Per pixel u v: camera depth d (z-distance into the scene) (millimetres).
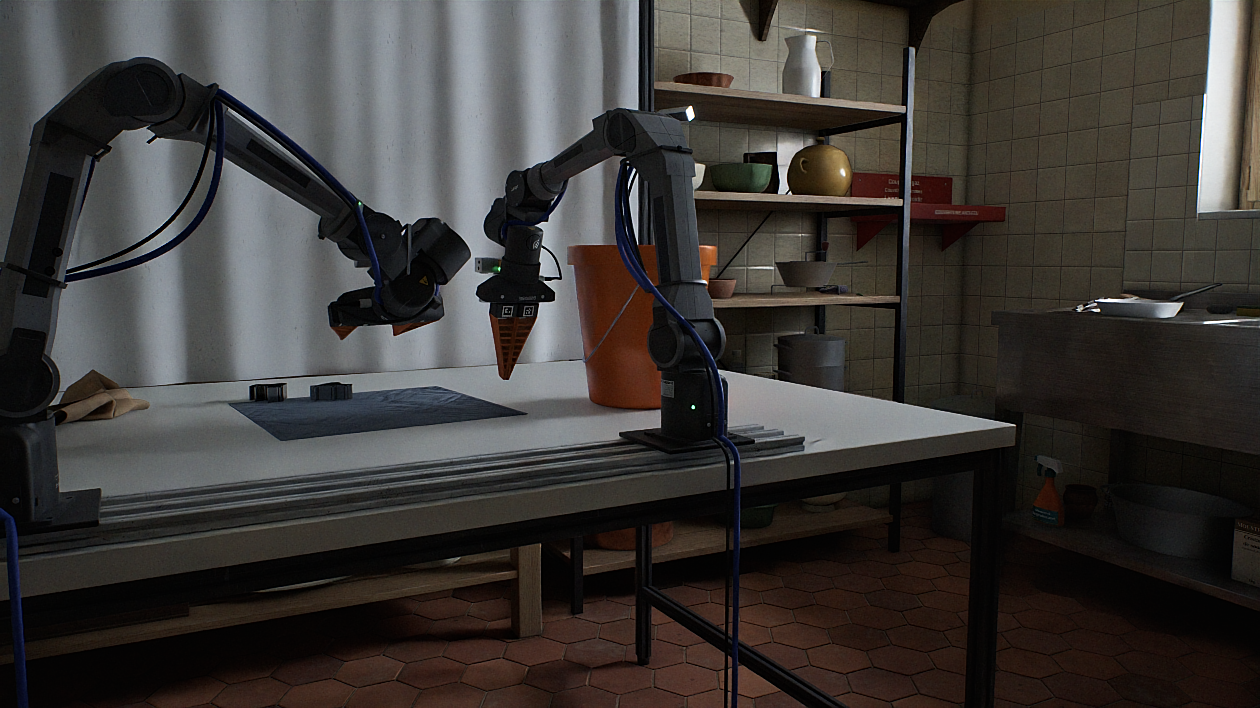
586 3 2187
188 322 1844
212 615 2209
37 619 781
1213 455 3054
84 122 797
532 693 2231
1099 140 3373
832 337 3251
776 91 3453
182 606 2195
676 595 2878
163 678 2308
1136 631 2599
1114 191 3329
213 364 1863
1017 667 2371
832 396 1666
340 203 984
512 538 997
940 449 1307
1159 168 3166
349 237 995
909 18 3712
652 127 1148
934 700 2194
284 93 1888
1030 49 3622
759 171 3012
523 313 1461
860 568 3129
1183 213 3099
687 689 2251
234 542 845
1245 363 2296
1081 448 3500
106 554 794
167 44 1774
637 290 1475
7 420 777
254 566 865
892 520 3280
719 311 3427
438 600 2836
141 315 1780
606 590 2927
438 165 2054
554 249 2219
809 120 3297
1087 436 3474
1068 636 2567
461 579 2457
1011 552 3298
